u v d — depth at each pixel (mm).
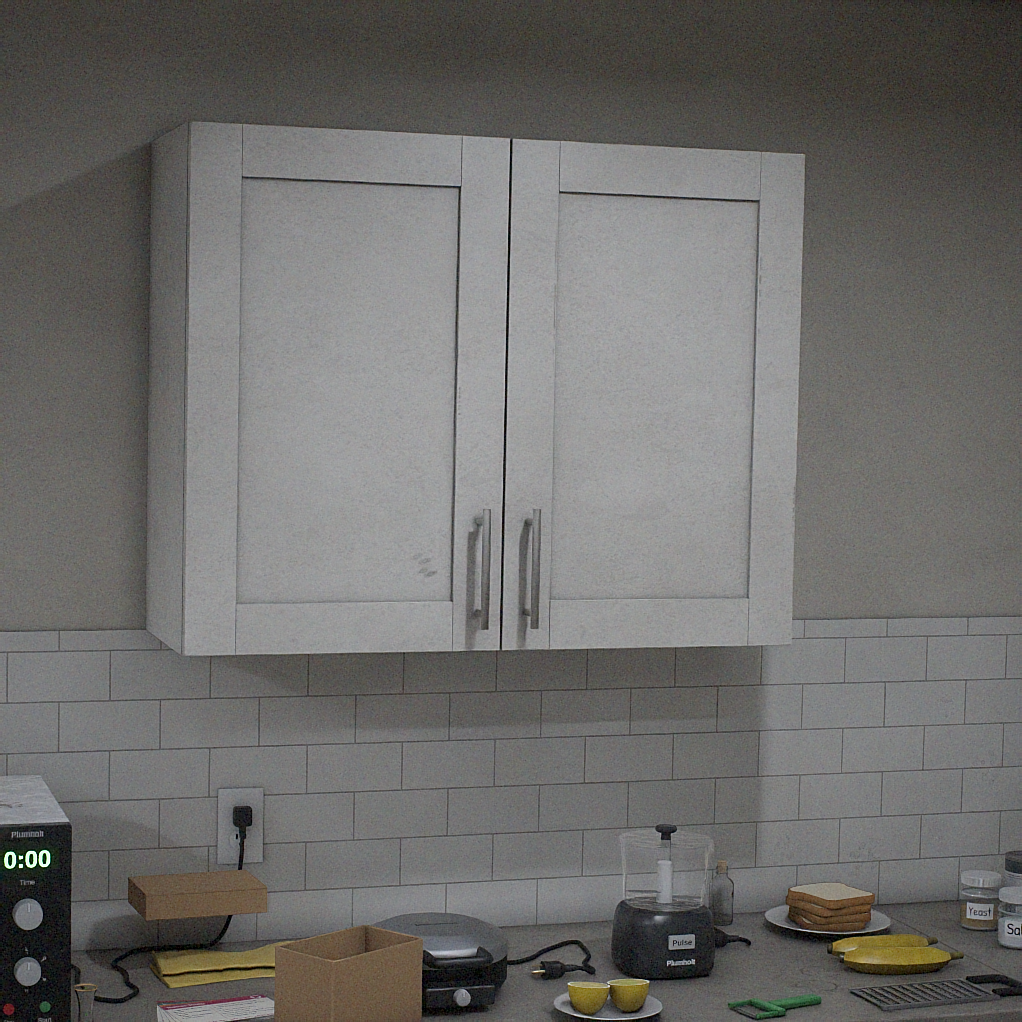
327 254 3113
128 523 3377
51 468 3337
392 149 3122
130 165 3341
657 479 3284
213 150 3047
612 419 3256
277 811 3471
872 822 3783
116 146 3333
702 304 3286
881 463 3749
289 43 3400
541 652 3584
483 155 3162
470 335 3175
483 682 3558
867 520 3748
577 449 3243
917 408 3762
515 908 3600
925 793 3810
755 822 3718
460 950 3128
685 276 3275
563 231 3214
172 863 3427
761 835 3723
